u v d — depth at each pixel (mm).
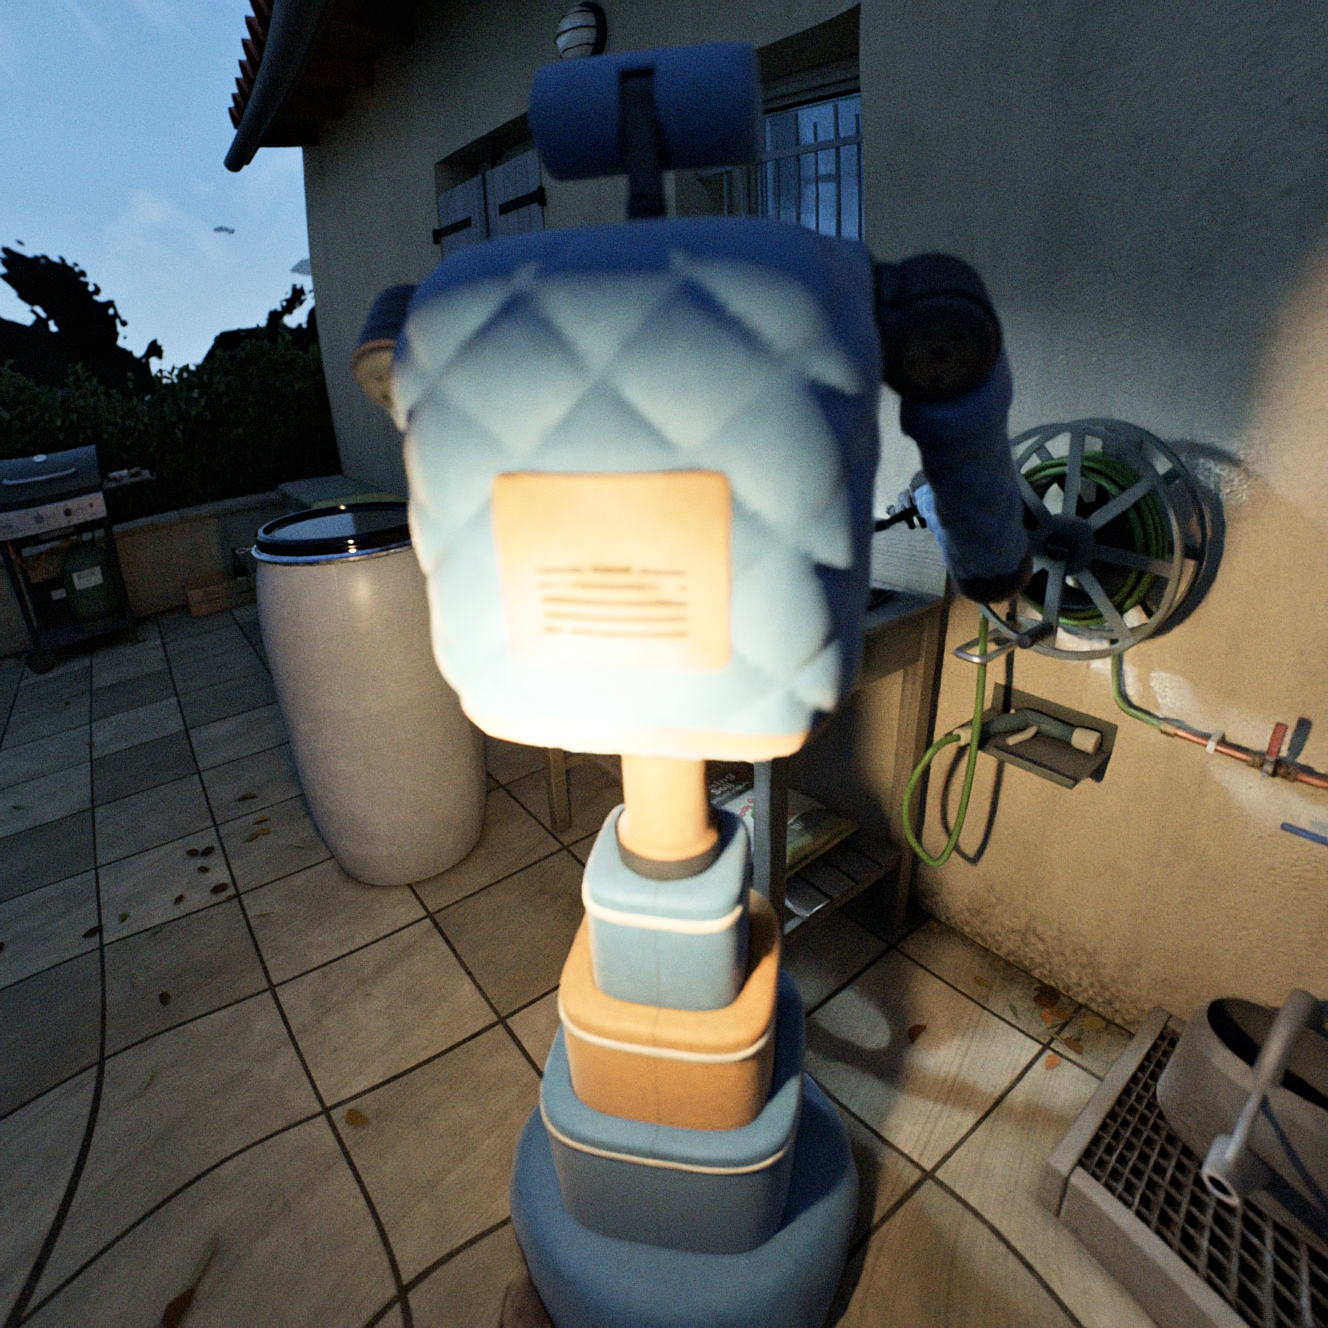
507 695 641
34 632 3445
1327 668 984
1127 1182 1071
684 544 538
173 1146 1261
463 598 605
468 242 2754
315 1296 1051
